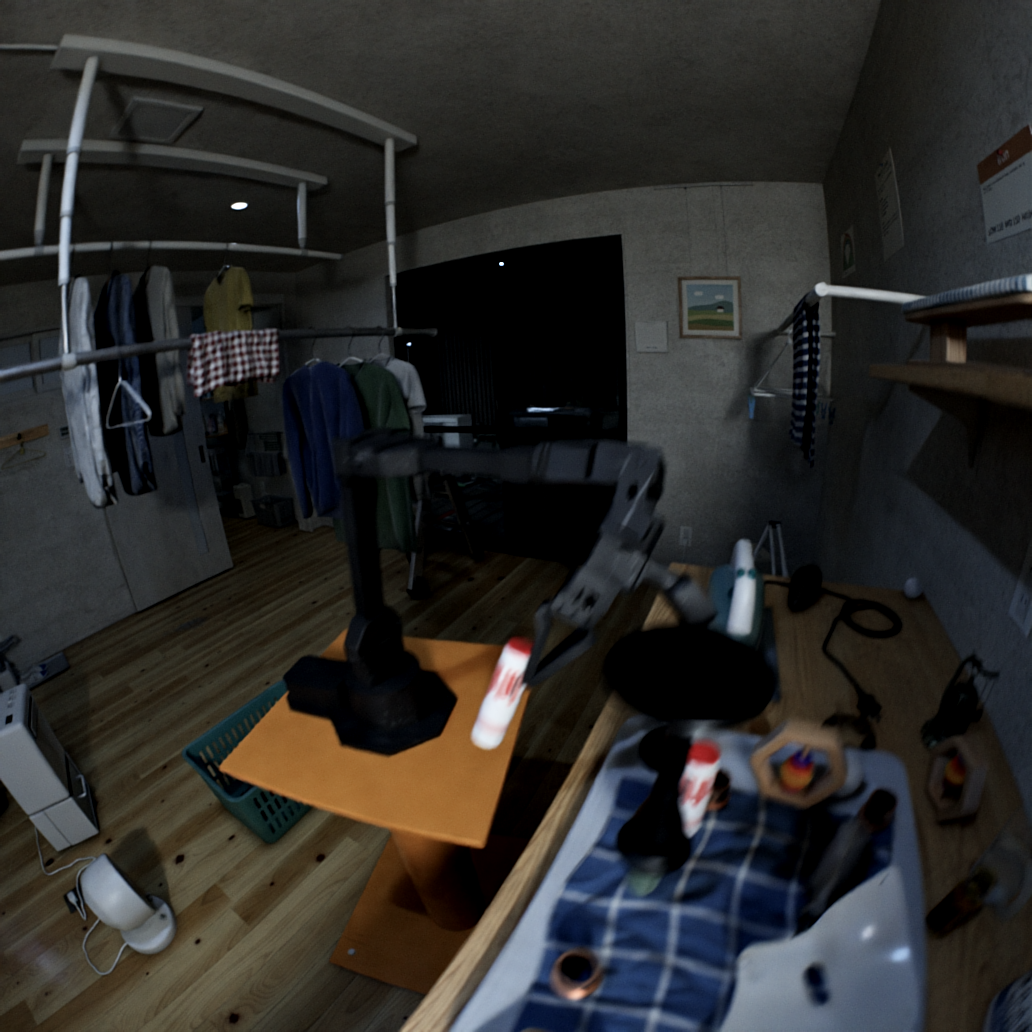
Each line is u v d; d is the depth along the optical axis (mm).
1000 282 295
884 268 1010
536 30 815
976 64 243
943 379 383
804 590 769
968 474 602
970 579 566
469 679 784
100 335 1101
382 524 1592
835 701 539
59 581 1956
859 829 268
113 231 1441
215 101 847
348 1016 623
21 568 1708
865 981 158
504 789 1382
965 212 474
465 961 276
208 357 973
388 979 733
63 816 828
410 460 486
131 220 1419
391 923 893
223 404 4367
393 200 1444
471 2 679
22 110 397
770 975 195
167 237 1793
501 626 2377
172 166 1077
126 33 395
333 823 1216
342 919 894
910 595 744
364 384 1423
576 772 492
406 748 620
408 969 767
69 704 1520
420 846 735
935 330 525
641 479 383
